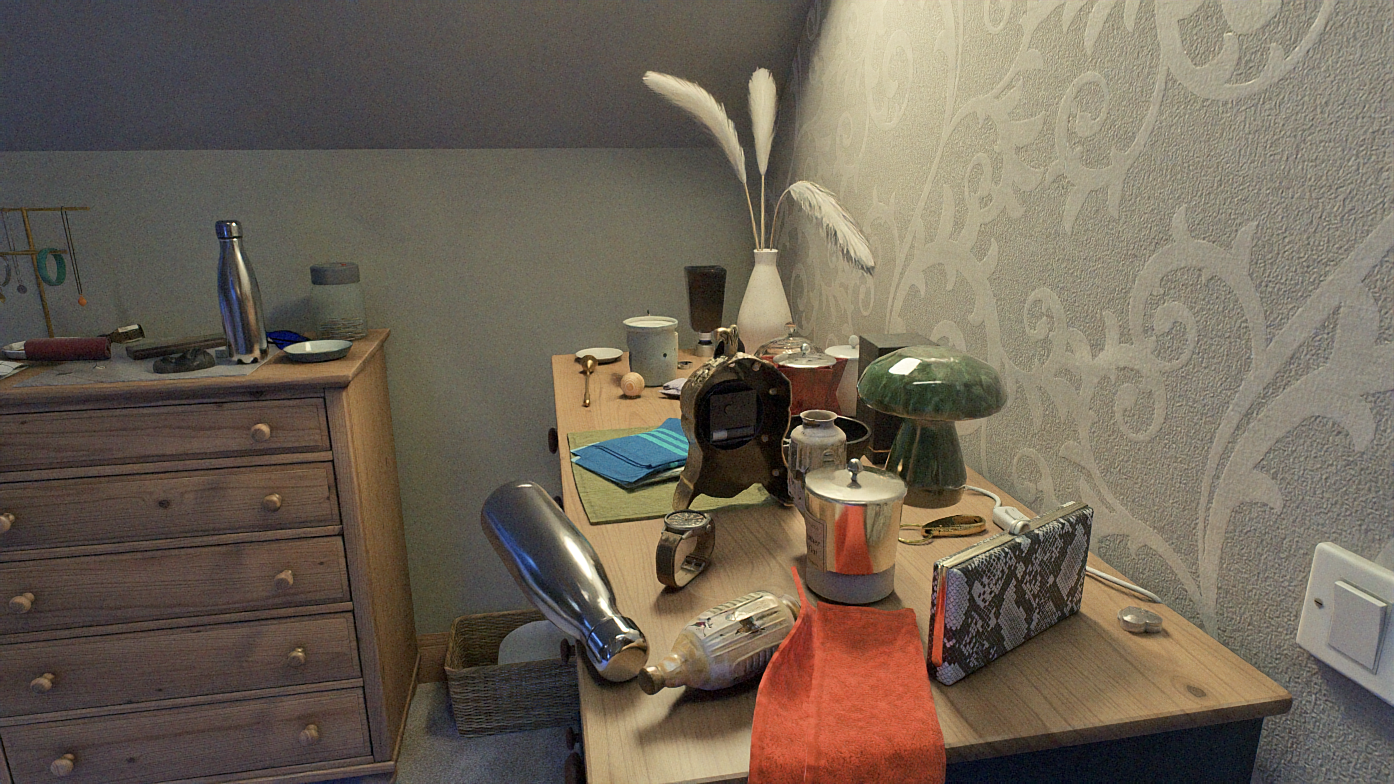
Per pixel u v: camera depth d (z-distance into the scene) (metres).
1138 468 0.792
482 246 1.933
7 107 1.608
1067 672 0.639
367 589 1.644
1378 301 0.555
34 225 1.752
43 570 1.518
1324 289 0.593
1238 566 0.682
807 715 0.585
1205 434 0.708
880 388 0.895
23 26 1.456
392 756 1.768
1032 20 0.917
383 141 1.818
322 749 1.717
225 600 1.596
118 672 1.594
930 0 1.145
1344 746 0.597
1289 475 0.630
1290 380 0.624
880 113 1.332
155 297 1.832
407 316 1.944
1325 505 0.601
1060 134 0.880
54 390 1.423
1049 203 0.906
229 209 1.813
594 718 0.591
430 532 2.094
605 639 0.619
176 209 1.794
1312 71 0.592
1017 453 0.997
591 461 1.068
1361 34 0.555
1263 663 0.663
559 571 0.682
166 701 1.629
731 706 0.603
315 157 1.818
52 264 1.778
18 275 1.771
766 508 0.945
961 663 0.623
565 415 1.298
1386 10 0.538
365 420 1.694
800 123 1.733
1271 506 0.647
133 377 1.477
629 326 1.436
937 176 1.155
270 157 1.801
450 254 1.925
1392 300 0.545
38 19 1.448
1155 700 0.605
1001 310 1.013
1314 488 0.609
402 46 1.597
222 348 1.641
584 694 0.618
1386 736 0.566
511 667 1.919
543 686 1.972
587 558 0.697
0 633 1.536
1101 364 0.836
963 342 1.110
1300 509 0.622
